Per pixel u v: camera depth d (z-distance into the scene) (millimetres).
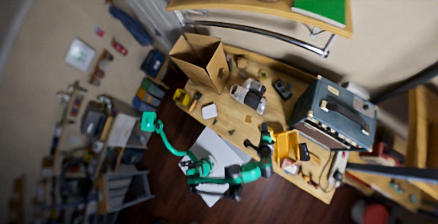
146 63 1974
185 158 888
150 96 2050
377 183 303
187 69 753
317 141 503
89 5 933
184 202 1578
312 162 502
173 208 1608
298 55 556
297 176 524
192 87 970
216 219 1346
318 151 510
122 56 1611
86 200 910
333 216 807
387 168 187
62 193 935
